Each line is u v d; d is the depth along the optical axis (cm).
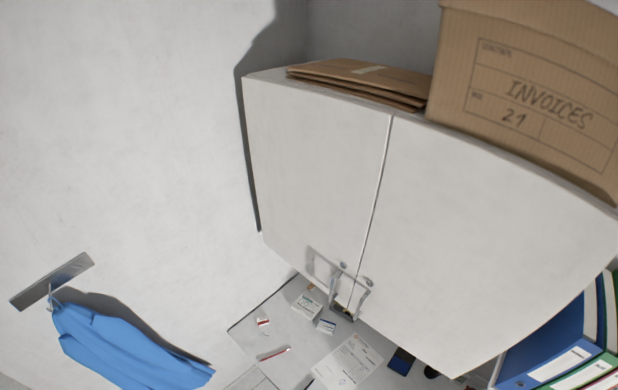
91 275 49.7
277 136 57.0
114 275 55.7
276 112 53.3
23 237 32.5
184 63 50.0
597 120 15.2
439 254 38.7
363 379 90.9
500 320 33.1
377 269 52.5
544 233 23.6
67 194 39.8
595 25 10.7
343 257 59.9
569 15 12.6
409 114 34.5
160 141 54.0
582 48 13.3
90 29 30.9
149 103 48.0
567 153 19.7
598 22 10.2
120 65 39.3
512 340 32.0
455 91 27.6
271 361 98.9
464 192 31.2
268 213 78.6
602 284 27.1
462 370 45.0
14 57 20.9
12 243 30.1
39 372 36.5
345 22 61.3
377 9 53.2
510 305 30.8
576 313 26.2
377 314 60.6
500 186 26.8
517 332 30.8
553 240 22.8
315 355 101.7
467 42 23.4
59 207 38.9
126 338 53.6
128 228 55.3
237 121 69.0
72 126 36.3
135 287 62.6
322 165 50.5
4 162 25.8
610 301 23.7
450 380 83.1
